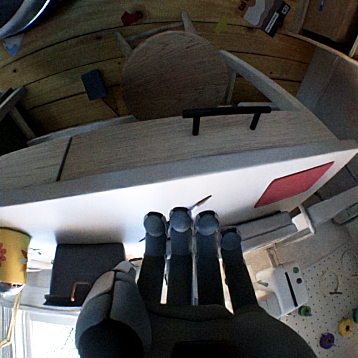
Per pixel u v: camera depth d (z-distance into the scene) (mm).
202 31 584
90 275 278
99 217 222
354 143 225
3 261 170
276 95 400
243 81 835
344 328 344
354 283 487
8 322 388
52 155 220
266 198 289
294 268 333
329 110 730
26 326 445
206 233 87
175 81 376
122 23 498
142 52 298
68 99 716
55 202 168
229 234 75
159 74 352
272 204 345
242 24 562
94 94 685
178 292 85
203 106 452
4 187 183
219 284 86
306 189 314
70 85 660
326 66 632
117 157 213
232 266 88
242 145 226
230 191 232
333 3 292
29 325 453
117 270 75
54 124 806
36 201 160
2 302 421
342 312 419
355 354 277
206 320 57
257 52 688
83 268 284
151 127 250
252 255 671
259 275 394
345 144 221
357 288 467
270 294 313
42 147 233
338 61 548
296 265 341
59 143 237
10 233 202
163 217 92
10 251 188
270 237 364
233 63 573
